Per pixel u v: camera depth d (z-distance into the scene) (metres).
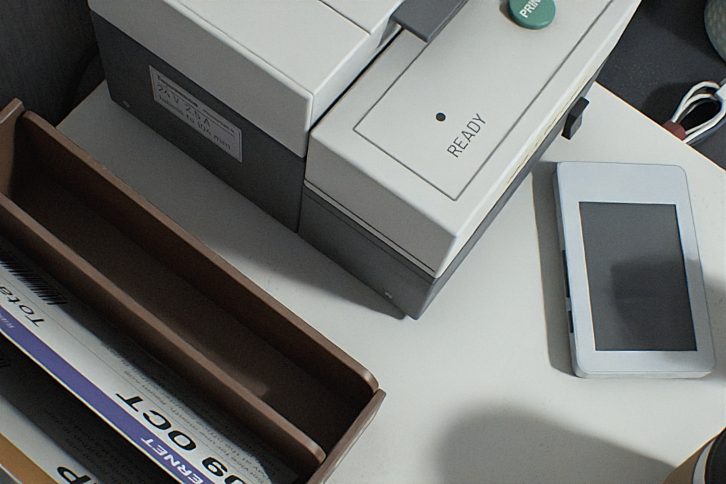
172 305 0.518
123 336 0.507
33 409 0.454
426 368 0.527
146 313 0.450
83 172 0.486
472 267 0.553
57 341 0.442
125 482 0.449
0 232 0.516
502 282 0.552
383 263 0.496
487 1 0.476
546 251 0.563
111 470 0.451
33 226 0.456
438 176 0.435
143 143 0.560
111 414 0.410
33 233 0.458
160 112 0.528
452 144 0.442
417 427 0.514
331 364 0.471
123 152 0.556
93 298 0.488
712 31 0.881
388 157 0.435
